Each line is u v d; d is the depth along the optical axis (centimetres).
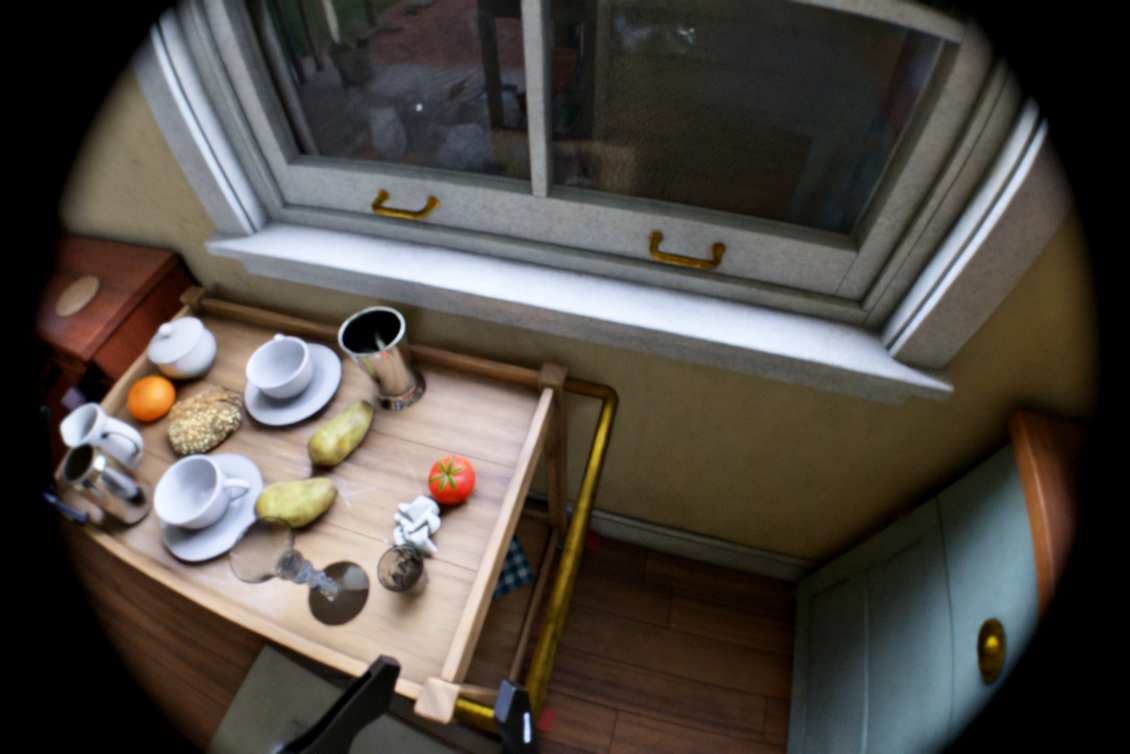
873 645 75.6
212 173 59.4
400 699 95.6
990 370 52.6
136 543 53.0
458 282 61.7
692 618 118.7
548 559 107.6
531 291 60.7
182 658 108.0
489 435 63.6
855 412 65.7
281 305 84.4
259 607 49.6
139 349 74.8
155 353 63.0
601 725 104.0
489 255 65.1
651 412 79.6
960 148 38.1
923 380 52.2
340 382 68.9
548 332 67.9
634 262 60.4
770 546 111.8
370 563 53.2
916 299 49.2
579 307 59.0
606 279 62.1
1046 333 45.9
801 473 82.2
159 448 61.6
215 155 58.5
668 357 65.2
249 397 65.1
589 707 106.4
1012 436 52.0
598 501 117.0
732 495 95.6
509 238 63.4
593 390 64.7
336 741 19.3
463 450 62.3
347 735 19.7
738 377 66.7
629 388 75.8
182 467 53.6
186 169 59.9
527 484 60.7
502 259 64.6
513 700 24.1
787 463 80.8
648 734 102.6
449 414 65.7
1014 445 51.3
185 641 110.9
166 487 52.1
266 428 64.0
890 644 70.8
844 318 57.1
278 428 64.0
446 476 55.6
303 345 64.5
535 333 71.1
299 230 69.1
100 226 80.3
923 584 67.1
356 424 59.7
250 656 110.4
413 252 65.5
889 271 50.3
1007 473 54.2
